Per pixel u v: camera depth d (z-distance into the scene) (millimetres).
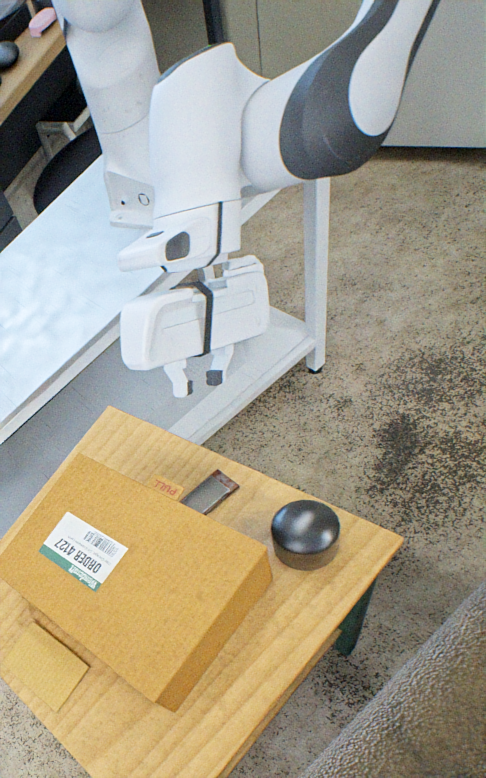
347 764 493
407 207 1335
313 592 588
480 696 455
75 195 1031
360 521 594
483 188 1257
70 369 875
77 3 624
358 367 1229
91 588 609
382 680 969
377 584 1034
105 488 655
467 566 976
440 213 1285
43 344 900
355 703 975
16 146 1703
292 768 982
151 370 1211
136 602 576
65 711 671
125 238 908
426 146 1326
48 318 921
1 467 1318
